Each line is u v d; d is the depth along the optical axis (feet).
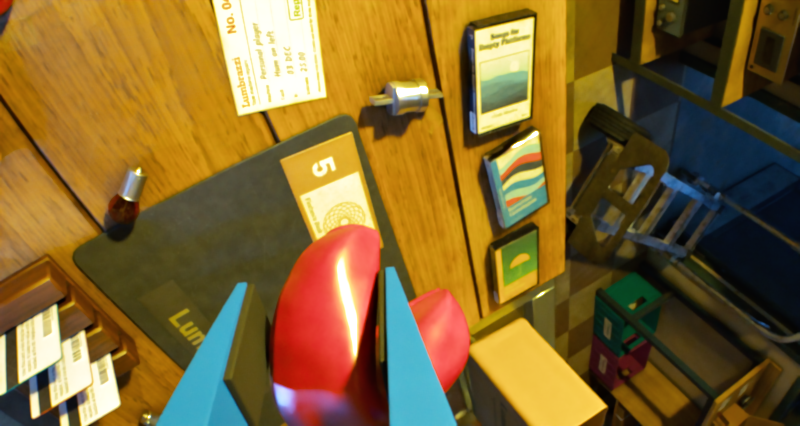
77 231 1.217
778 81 4.622
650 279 10.068
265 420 2.088
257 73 1.238
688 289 9.221
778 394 8.552
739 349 8.603
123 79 1.070
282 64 1.259
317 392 0.411
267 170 1.421
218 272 1.537
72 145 1.089
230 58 1.177
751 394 9.092
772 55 4.495
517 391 2.432
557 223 2.368
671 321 10.196
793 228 9.149
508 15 1.504
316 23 1.239
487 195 2.000
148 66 1.085
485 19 1.481
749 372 8.178
